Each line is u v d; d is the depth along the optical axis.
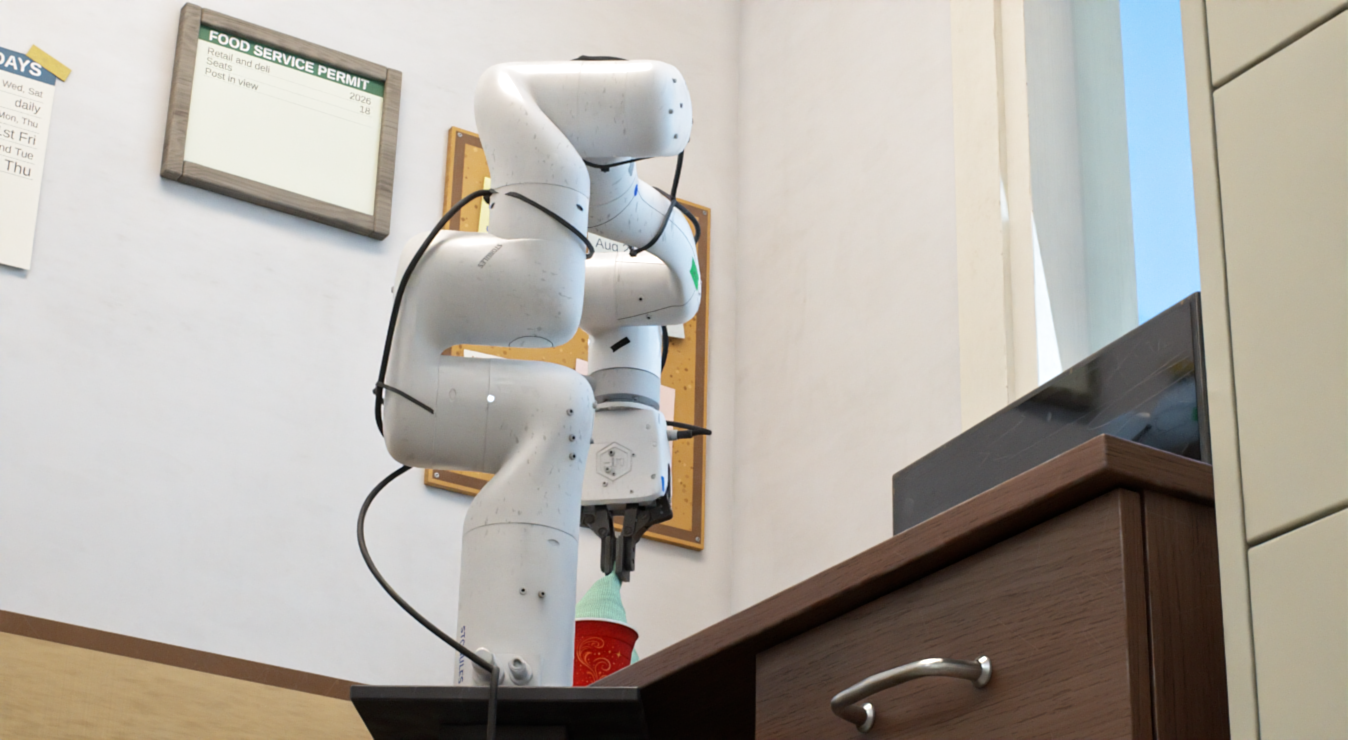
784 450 3.249
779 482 3.241
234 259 3.050
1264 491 1.509
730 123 3.558
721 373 3.395
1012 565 1.639
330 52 3.203
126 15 3.085
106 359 2.912
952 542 1.672
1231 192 1.601
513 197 2.111
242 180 3.068
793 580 3.157
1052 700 1.571
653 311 2.508
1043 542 1.617
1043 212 2.910
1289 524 1.485
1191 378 2.271
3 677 2.716
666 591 3.225
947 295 3.014
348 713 2.924
